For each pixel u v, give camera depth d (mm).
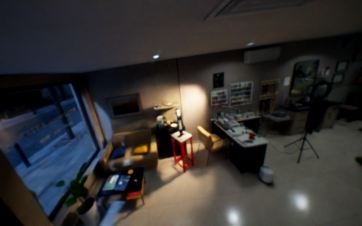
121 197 1997
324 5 610
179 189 2139
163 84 2835
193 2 419
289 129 2983
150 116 3061
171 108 3028
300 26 1093
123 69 2683
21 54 677
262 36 1386
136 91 2848
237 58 2751
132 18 472
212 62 2747
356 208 1428
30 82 1504
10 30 401
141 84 2806
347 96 3227
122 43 809
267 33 1234
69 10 352
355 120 3078
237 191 1941
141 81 2785
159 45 1059
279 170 2163
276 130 3323
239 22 727
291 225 1421
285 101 3016
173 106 2801
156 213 1819
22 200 1210
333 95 3188
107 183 2023
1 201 1058
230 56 2729
